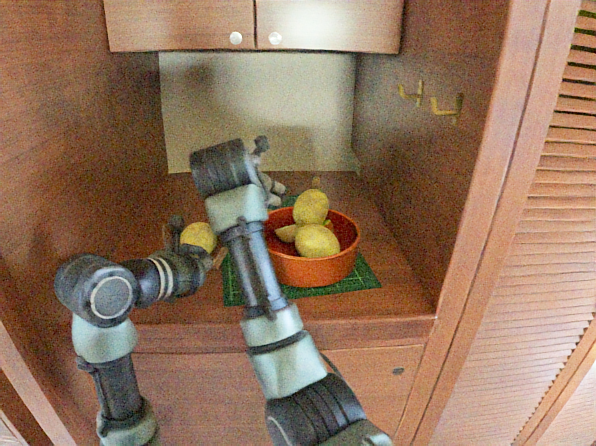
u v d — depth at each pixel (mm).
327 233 674
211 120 1152
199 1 679
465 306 585
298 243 679
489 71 434
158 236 814
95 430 630
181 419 688
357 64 1171
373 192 1016
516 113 425
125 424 424
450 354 644
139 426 430
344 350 614
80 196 623
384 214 915
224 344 563
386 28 730
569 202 502
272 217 780
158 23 692
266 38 725
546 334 652
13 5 412
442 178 584
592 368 741
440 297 572
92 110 660
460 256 530
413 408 726
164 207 950
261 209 444
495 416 782
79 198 620
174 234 499
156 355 589
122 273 381
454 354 645
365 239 827
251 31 716
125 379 416
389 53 771
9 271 422
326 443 353
